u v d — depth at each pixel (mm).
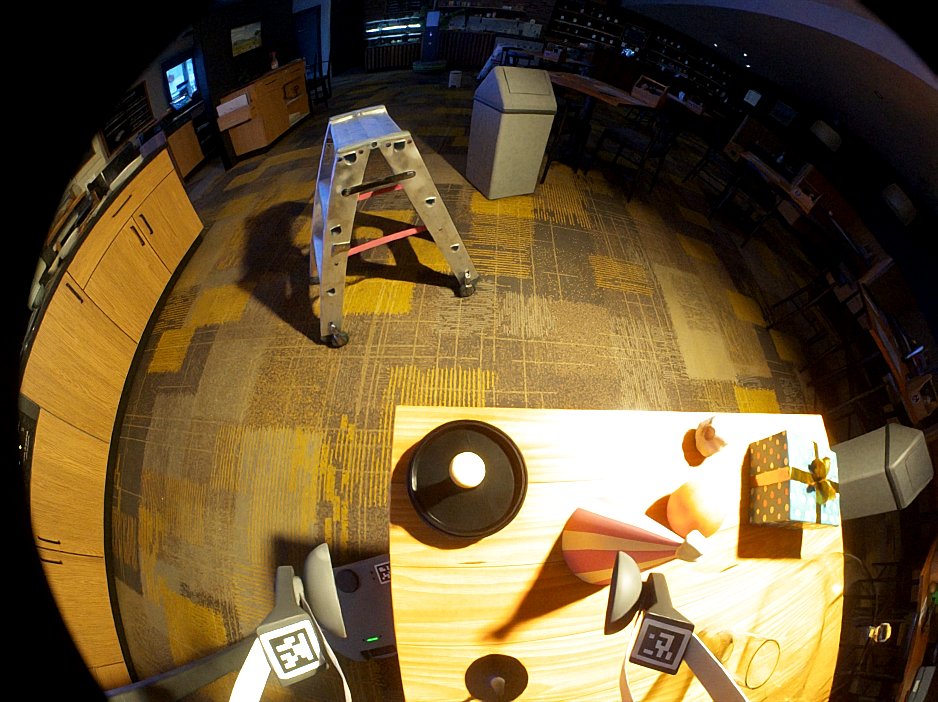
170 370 803
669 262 1778
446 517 292
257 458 854
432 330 1211
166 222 631
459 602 280
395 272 1279
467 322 1261
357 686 655
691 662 73
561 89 1161
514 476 324
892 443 857
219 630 535
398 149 583
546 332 1330
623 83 3929
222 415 853
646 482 377
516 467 328
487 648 265
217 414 846
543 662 270
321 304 889
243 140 1244
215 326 954
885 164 1652
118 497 465
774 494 356
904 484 746
